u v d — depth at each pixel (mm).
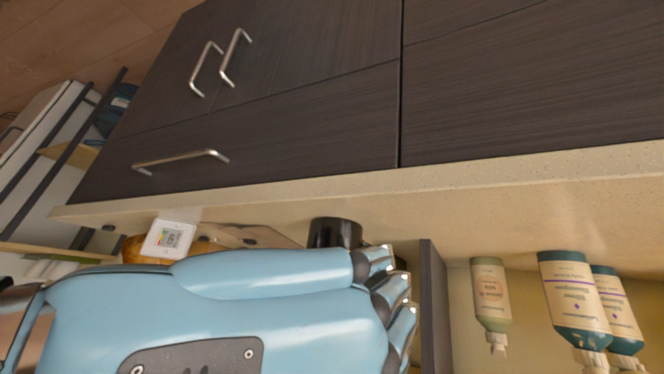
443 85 318
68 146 1123
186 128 552
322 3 538
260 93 488
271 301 101
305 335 98
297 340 97
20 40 1278
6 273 1214
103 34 1176
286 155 382
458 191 252
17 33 1244
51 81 1512
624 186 212
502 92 281
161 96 688
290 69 480
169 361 82
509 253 453
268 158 397
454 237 400
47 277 1099
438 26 366
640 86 231
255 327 94
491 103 281
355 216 358
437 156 280
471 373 542
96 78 1439
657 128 214
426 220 341
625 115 226
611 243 341
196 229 565
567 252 391
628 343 403
